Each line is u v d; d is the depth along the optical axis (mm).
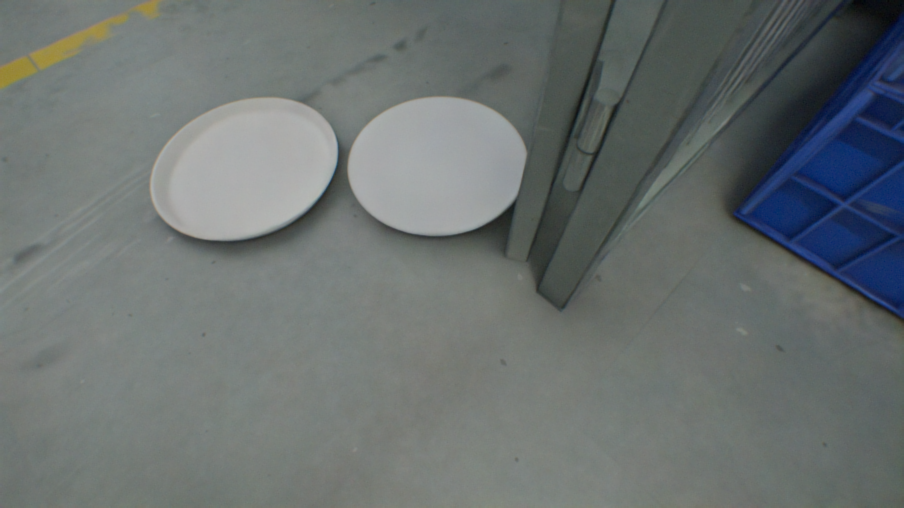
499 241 557
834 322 490
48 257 565
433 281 531
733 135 636
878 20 761
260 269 546
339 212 587
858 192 433
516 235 458
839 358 470
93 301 531
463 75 720
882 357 469
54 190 621
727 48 197
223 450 442
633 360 475
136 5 854
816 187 460
